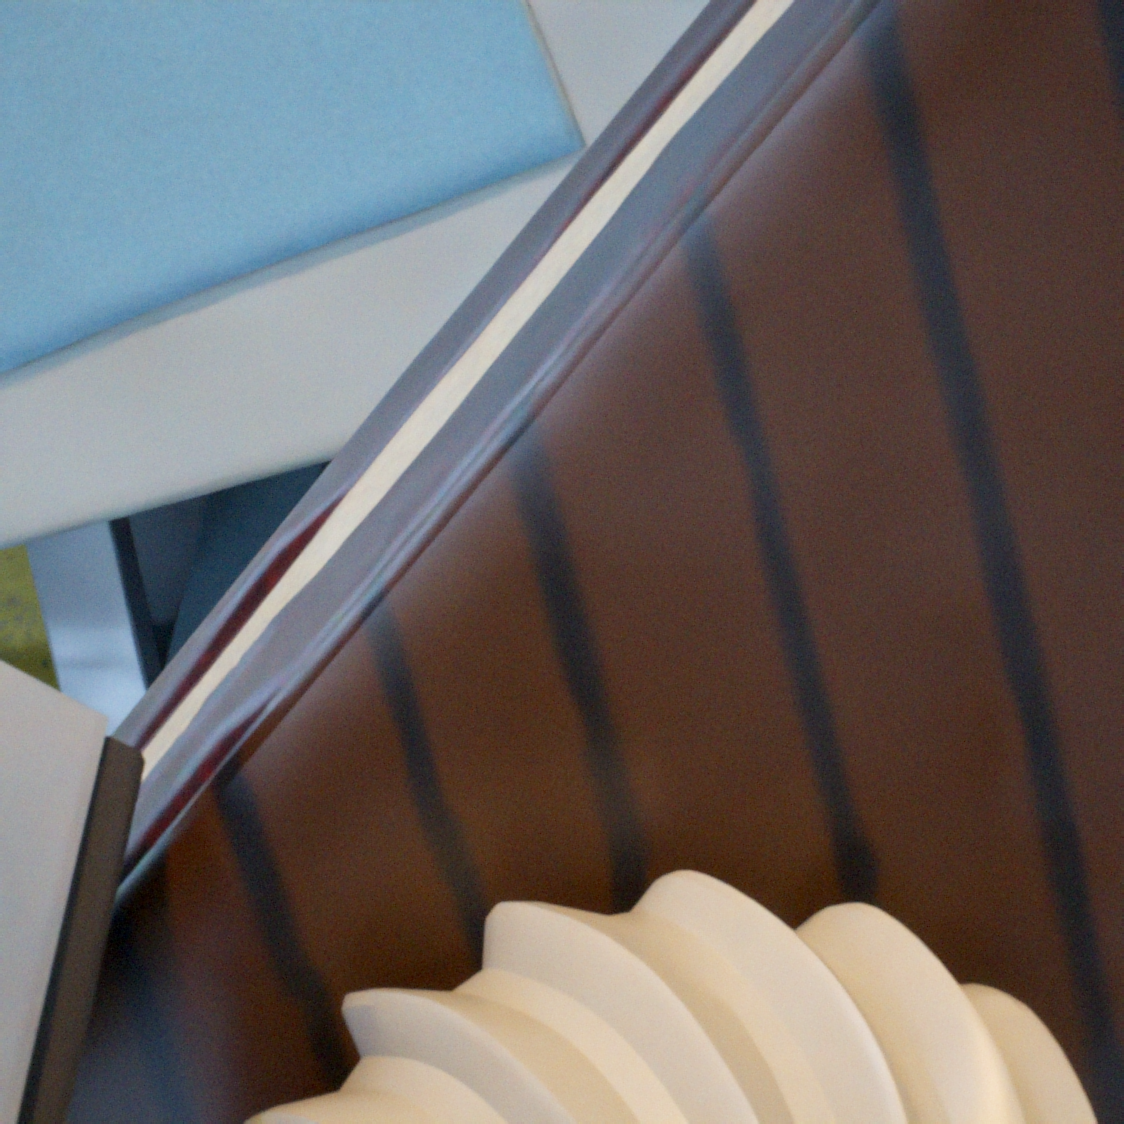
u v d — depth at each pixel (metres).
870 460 0.105
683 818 0.109
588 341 0.104
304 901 0.110
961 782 0.108
